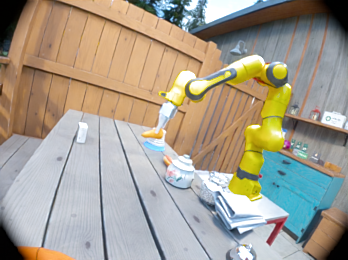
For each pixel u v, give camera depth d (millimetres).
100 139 935
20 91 1317
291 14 2836
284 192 2024
